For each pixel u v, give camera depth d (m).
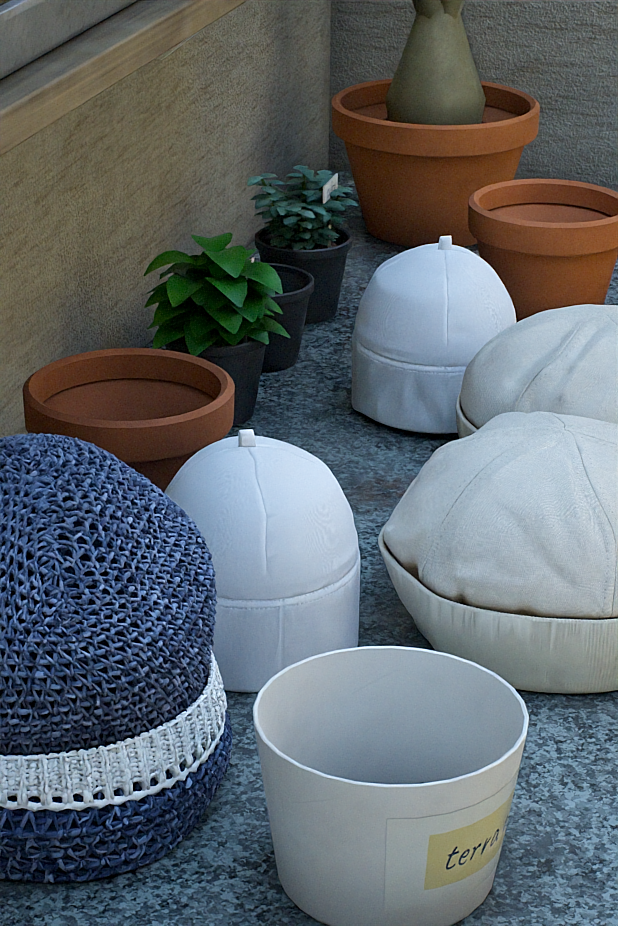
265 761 0.954
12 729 0.959
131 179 1.602
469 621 1.155
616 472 1.172
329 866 0.947
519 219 1.607
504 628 1.148
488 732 1.011
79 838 0.979
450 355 1.469
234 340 1.473
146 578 0.981
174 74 1.668
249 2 1.836
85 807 0.979
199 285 1.466
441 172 1.853
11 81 0.871
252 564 1.136
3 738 0.963
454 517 1.167
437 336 1.466
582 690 1.162
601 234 1.610
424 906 0.953
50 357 1.485
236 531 1.137
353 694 1.032
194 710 1.016
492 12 2.055
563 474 1.163
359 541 1.344
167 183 1.684
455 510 1.169
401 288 1.480
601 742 1.121
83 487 0.980
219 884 0.999
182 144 1.708
